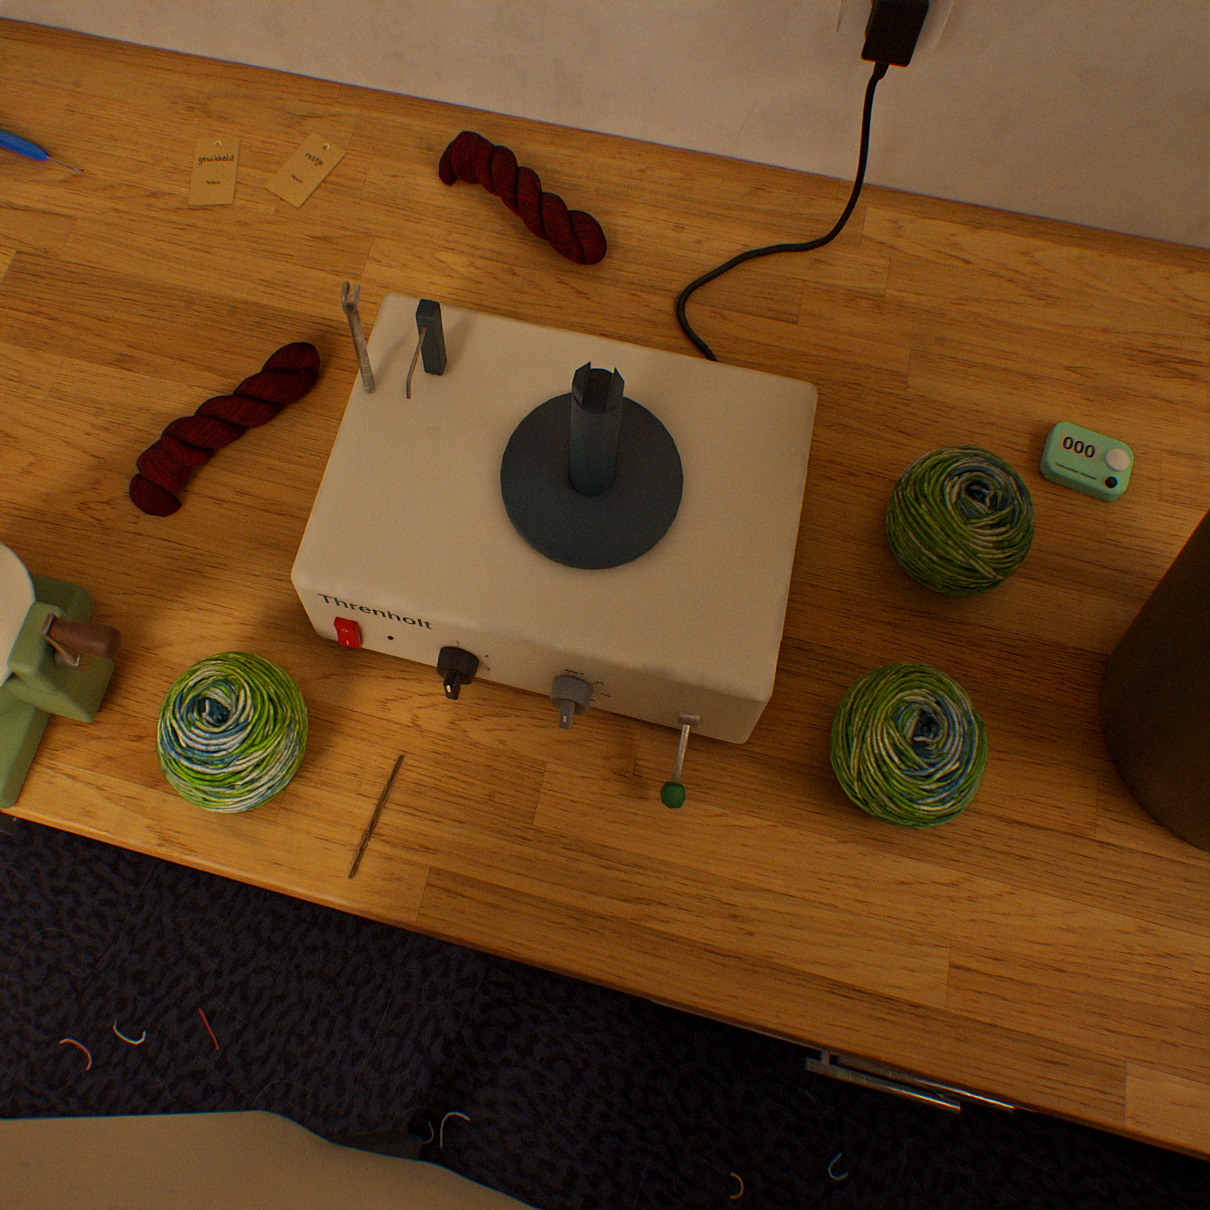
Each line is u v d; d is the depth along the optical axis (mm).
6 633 710
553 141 968
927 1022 693
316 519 718
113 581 821
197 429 830
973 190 921
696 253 919
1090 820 737
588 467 677
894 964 706
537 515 704
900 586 803
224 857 743
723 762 758
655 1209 1423
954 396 862
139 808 757
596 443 652
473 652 728
